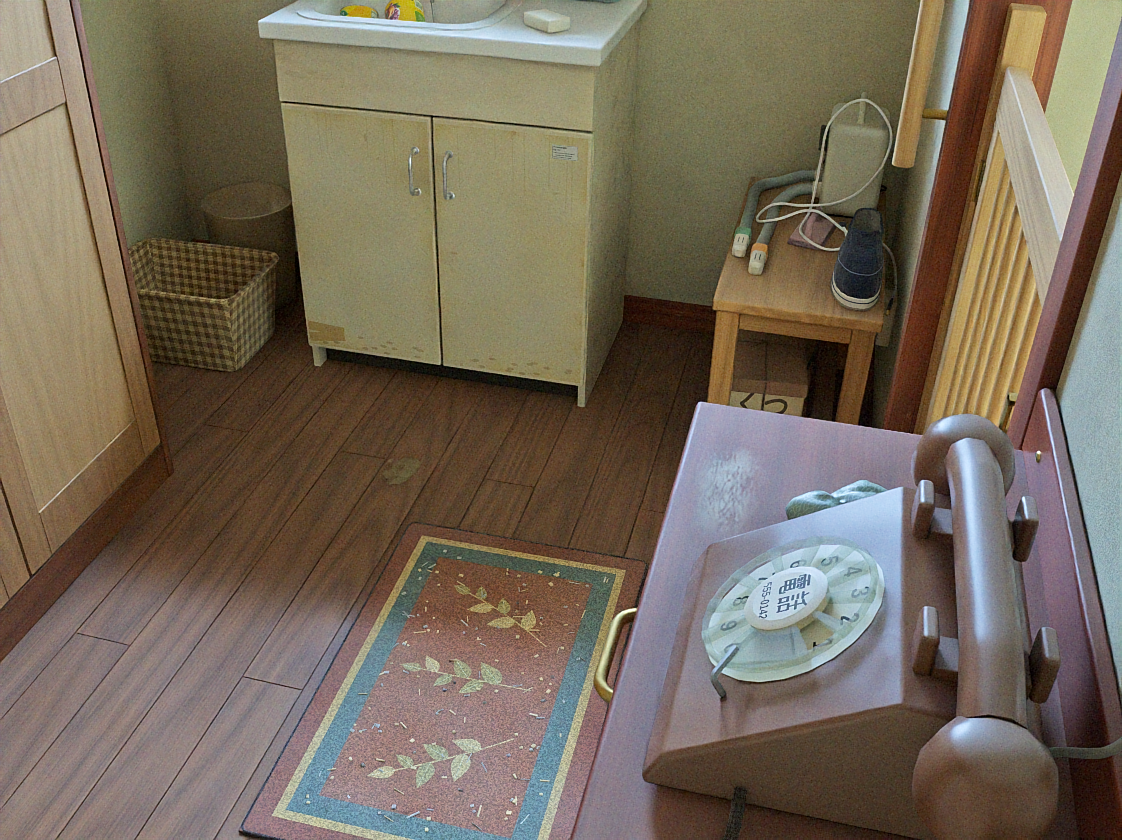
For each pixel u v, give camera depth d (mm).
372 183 2212
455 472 2193
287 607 1866
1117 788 451
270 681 1726
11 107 1573
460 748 1618
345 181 2225
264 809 1521
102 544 1973
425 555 1976
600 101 2068
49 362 1756
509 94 2041
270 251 2565
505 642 1800
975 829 390
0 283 1617
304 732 1637
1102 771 469
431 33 1993
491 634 1815
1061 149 1498
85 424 1874
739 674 510
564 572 1945
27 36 1586
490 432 2311
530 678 1736
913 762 455
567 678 1737
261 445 2258
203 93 2688
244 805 1532
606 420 2357
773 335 2200
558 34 1999
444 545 2000
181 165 2815
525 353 2337
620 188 2412
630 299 2684
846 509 574
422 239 2252
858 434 754
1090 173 660
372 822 1508
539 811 1529
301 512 2079
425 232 2241
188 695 1698
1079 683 524
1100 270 651
